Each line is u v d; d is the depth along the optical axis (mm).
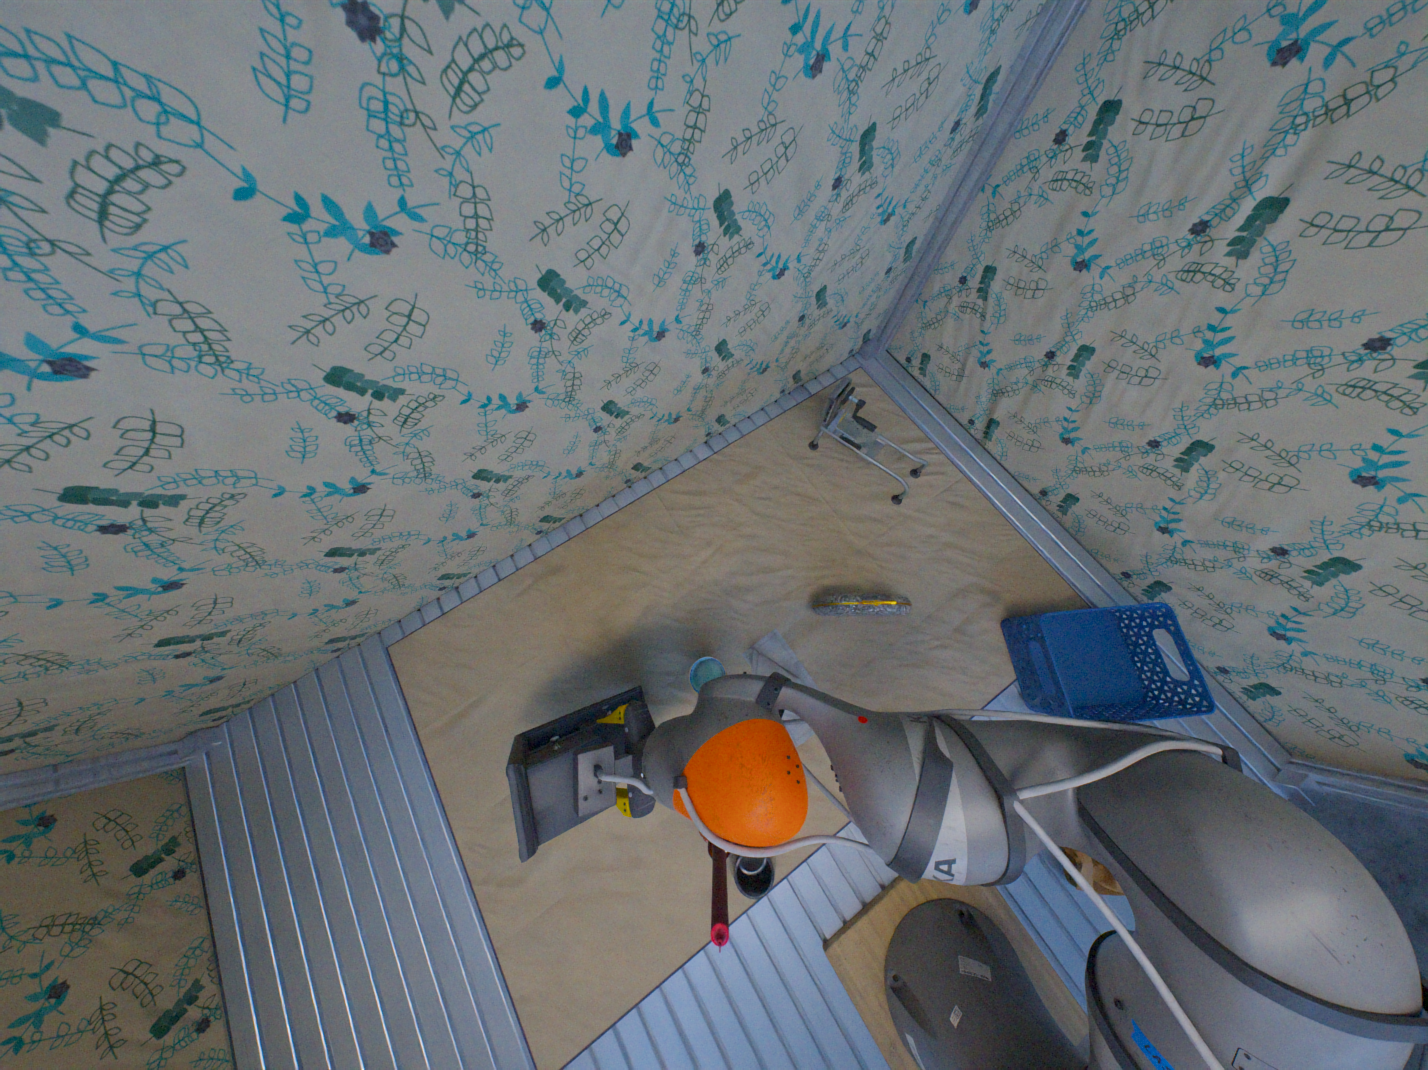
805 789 384
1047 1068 447
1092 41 499
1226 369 552
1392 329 431
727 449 969
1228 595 696
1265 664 704
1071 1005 620
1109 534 819
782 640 818
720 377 775
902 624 828
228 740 766
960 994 537
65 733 561
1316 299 461
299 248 295
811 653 810
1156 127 493
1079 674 789
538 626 832
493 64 275
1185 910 263
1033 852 327
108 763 650
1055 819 350
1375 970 216
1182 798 283
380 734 767
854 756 365
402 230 320
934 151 597
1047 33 503
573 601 849
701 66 344
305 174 268
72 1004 529
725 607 842
